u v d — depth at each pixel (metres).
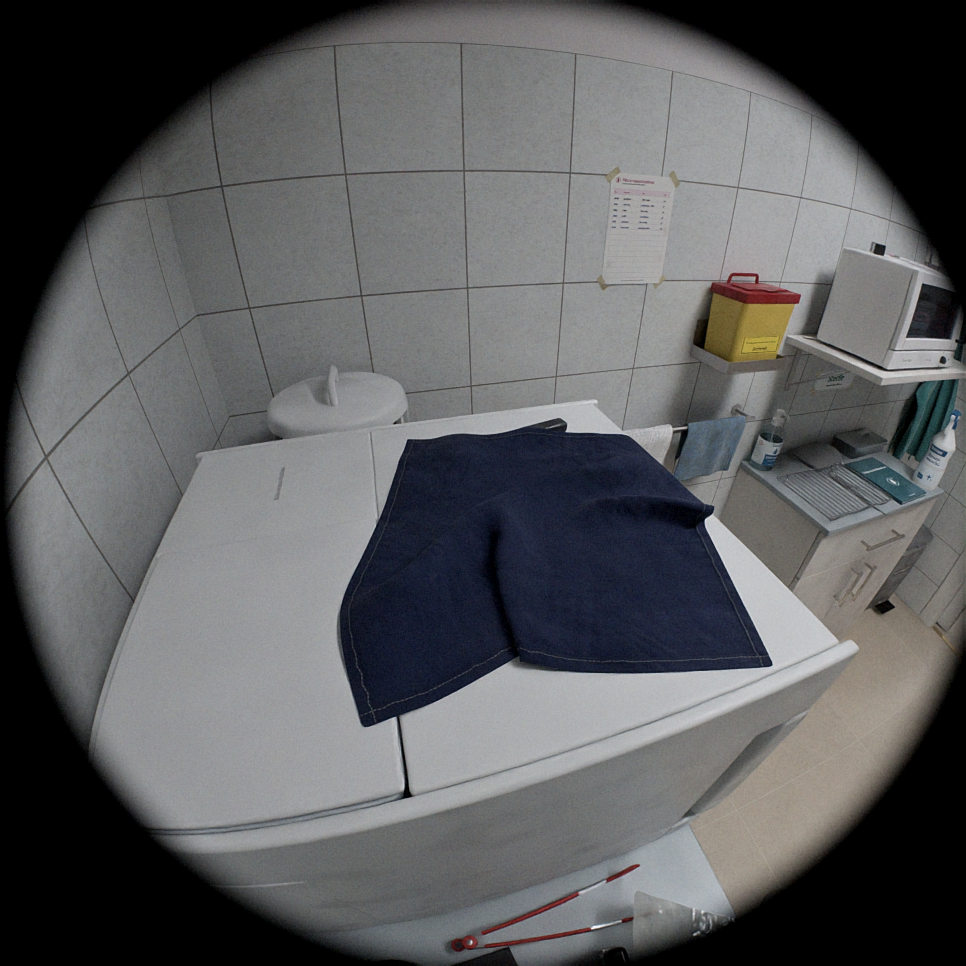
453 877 0.316
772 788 1.267
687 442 1.099
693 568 0.353
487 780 0.224
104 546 0.386
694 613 0.315
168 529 0.392
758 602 0.323
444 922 0.425
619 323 0.945
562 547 0.374
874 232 0.984
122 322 0.463
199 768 0.216
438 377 0.898
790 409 1.260
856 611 1.499
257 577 0.339
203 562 0.351
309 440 0.532
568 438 0.529
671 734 0.245
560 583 0.340
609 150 0.738
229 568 0.347
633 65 0.659
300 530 0.394
